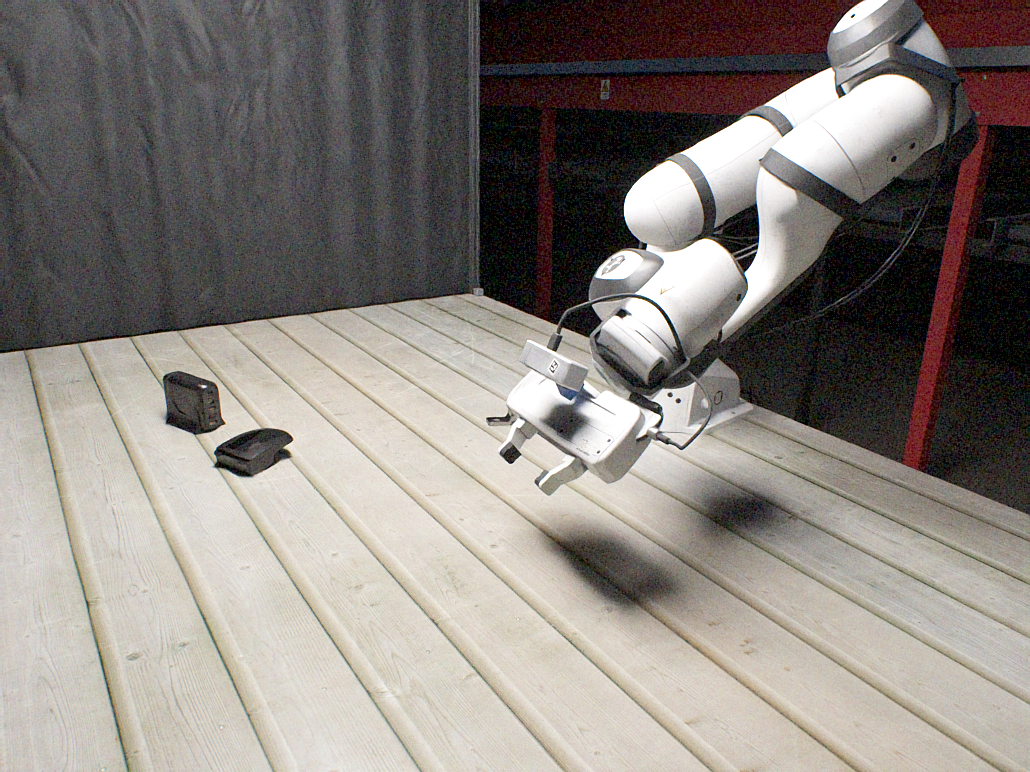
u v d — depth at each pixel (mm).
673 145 5939
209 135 1663
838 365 4273
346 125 1799
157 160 1629
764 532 963
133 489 1046
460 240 2048
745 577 873
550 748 641
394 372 1494
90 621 786
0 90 1458
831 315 5249
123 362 1529
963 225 2544
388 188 1895
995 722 674
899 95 845
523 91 4329
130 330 1696
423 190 1950
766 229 929
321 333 1727
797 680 720
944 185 3504
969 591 853
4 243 1537
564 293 5733
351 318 1844
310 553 907
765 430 1257
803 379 3194
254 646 754
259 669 724
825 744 649
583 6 3845
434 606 817
